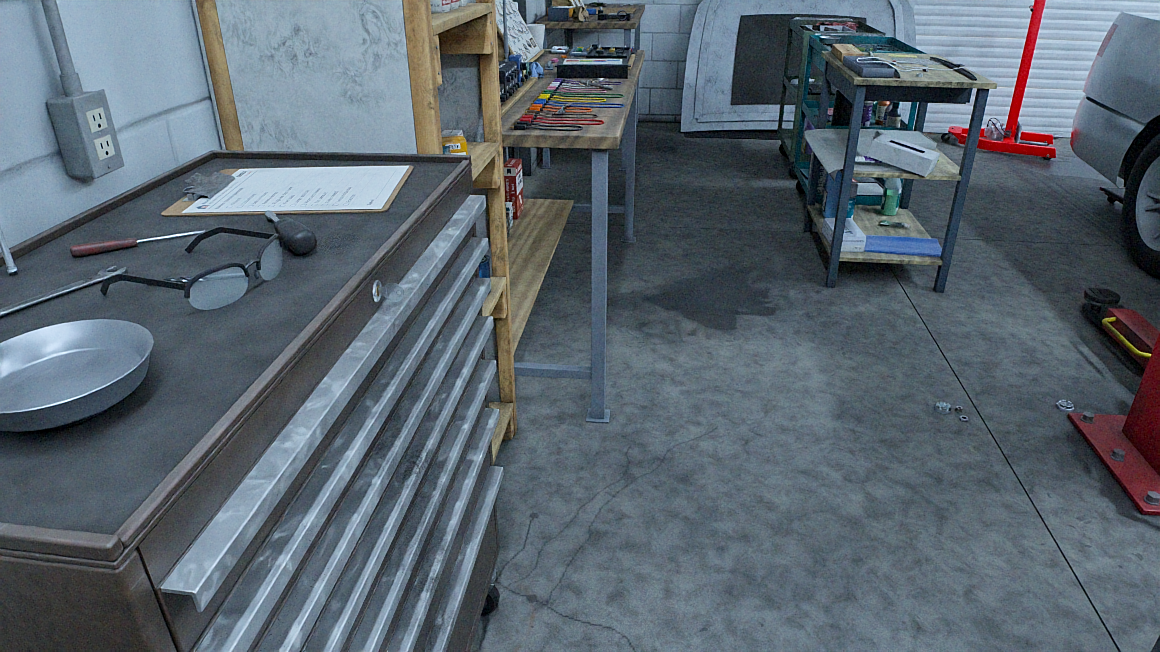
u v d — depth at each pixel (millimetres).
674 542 1864
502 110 2132
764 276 3295
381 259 887
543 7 4768
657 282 3244
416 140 1358
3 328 738
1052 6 5195
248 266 794
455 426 1226
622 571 1780
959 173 2932
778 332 2836
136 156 1184
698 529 1904
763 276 3295
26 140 969
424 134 1351
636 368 2609
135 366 591
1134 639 1576
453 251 1094
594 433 2273
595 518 1943
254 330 731
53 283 835
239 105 1366
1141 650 1551
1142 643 1566
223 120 1383
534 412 2374
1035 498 1989
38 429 555
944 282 3118
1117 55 3637
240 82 1346
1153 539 1842
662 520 1934
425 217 1042
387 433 924
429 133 1349
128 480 529
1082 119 3909
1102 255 3504
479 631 1626
